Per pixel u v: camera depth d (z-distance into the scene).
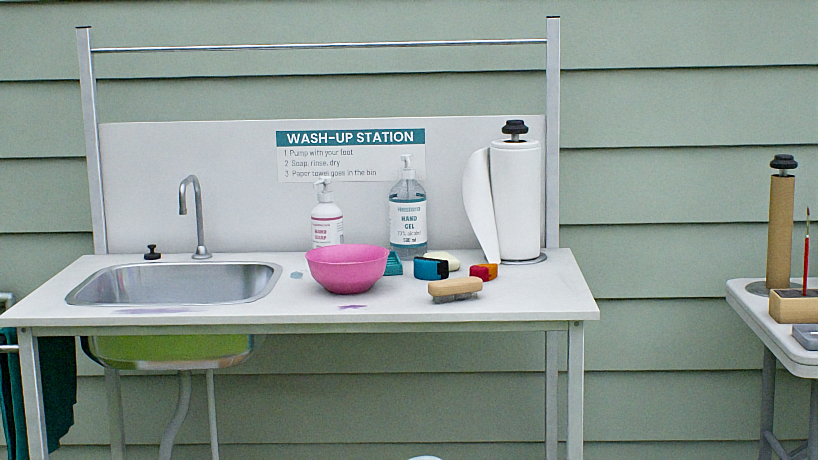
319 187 2.250
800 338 1.859
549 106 2.190
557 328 1.839
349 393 2.475
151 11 2.316
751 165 2.337
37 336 2.080
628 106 2.318
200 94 2.348
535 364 2.438
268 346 2.455
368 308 1.850
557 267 2.092
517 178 2.093
